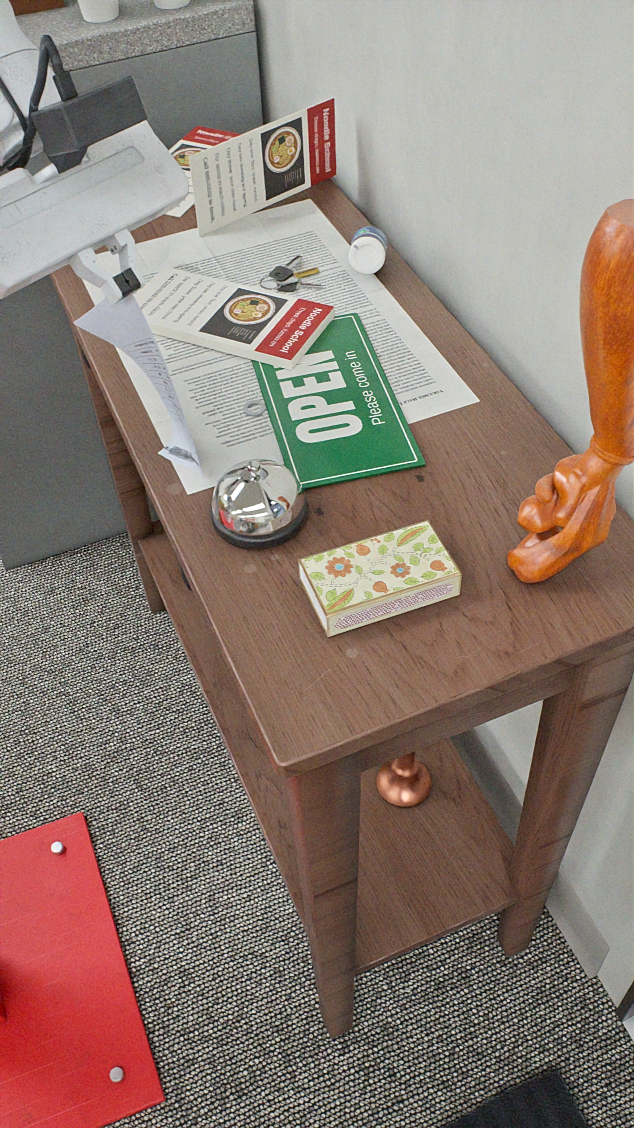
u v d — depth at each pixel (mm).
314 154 1253
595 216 860
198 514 918
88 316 889
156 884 1537
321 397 1009
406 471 943
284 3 1337
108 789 1644
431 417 990
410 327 1083
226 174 1185
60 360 1679
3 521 1867
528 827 1179
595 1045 1363
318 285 1134
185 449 957
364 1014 1403
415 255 1219
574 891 1402
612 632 816
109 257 1193
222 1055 1375
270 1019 1403
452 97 1015
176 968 1454
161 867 1555
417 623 830
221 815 1607
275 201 1256
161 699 1752
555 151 882
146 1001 1425
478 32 931
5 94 768
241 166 1192
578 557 868
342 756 775
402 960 1449
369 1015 1402
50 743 1704
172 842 1581
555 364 1001
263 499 866
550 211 921
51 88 792
